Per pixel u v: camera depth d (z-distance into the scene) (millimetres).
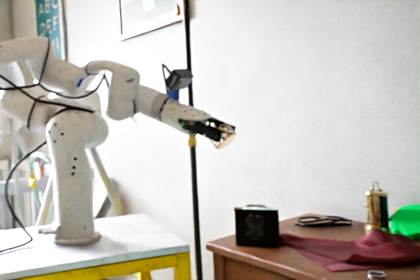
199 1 1675
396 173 1131
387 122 1141
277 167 1425
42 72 1147
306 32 1312
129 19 2048
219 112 1623
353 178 1222
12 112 1094
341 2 1221
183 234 1840
